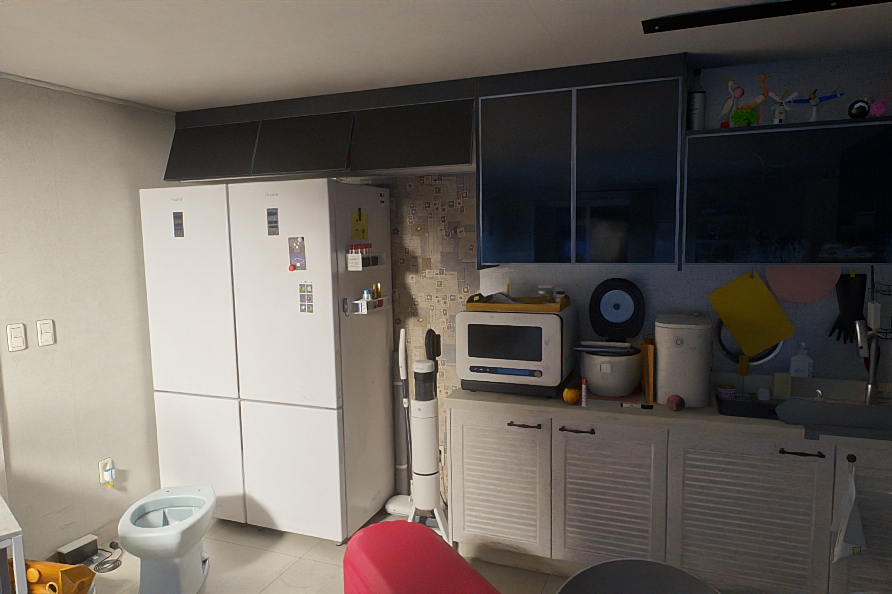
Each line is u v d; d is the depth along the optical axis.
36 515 2.934
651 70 2.665
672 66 2.633
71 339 3.080
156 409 3.506
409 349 3.630
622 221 2.776
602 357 2.810
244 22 2.149
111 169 3.270
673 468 2.584
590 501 2.735
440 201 3.454
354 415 3.222
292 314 3.086
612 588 1.794
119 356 3.344
